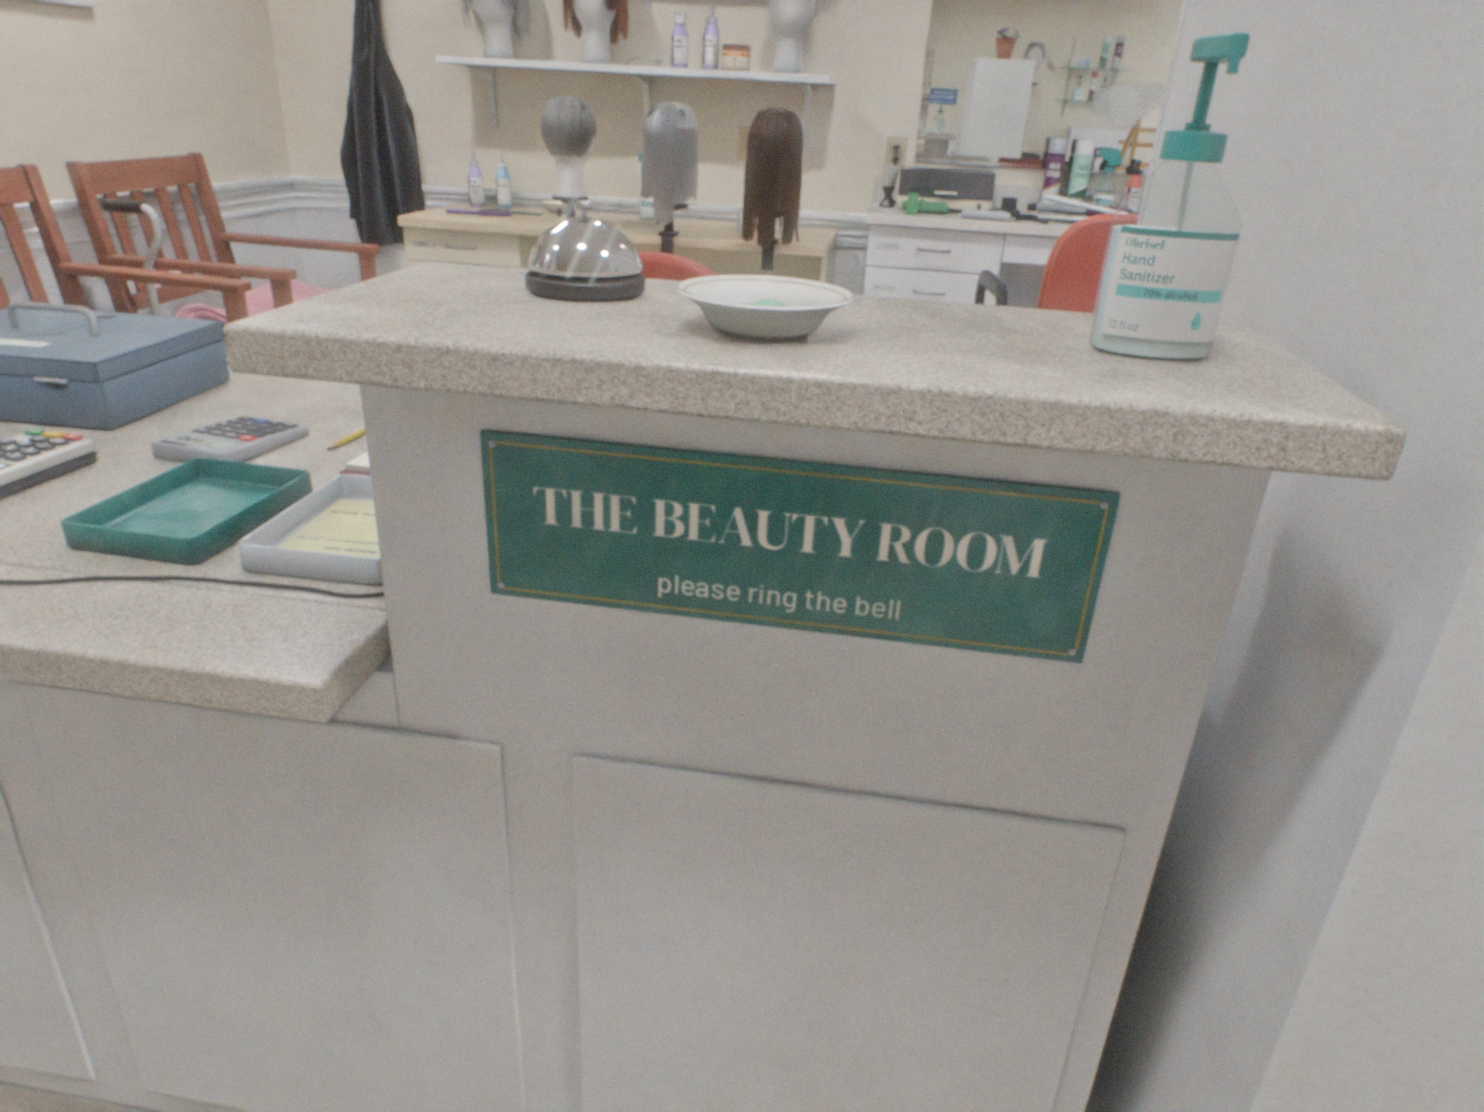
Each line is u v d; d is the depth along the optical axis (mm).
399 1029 973
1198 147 553
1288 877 658
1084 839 757
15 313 1268
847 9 3216
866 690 740
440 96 3521
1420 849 568
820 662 736
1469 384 516
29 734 892
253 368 573
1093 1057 858
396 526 743
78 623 777
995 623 696
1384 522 586
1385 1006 618
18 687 870
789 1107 934
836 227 3493
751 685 753
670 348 564
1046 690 717
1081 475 647
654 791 801
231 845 902
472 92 3499
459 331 576
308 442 1187
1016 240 3035
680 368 535
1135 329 592
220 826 894
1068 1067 867
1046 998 829
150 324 1327
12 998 1049
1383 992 614
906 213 3058
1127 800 745
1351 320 656
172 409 1275
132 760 876
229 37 3308
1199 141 552
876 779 772
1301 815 649
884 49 3247
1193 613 675
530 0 3348
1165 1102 836
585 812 822
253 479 1042
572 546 722
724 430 672
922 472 663
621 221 3370
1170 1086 829
